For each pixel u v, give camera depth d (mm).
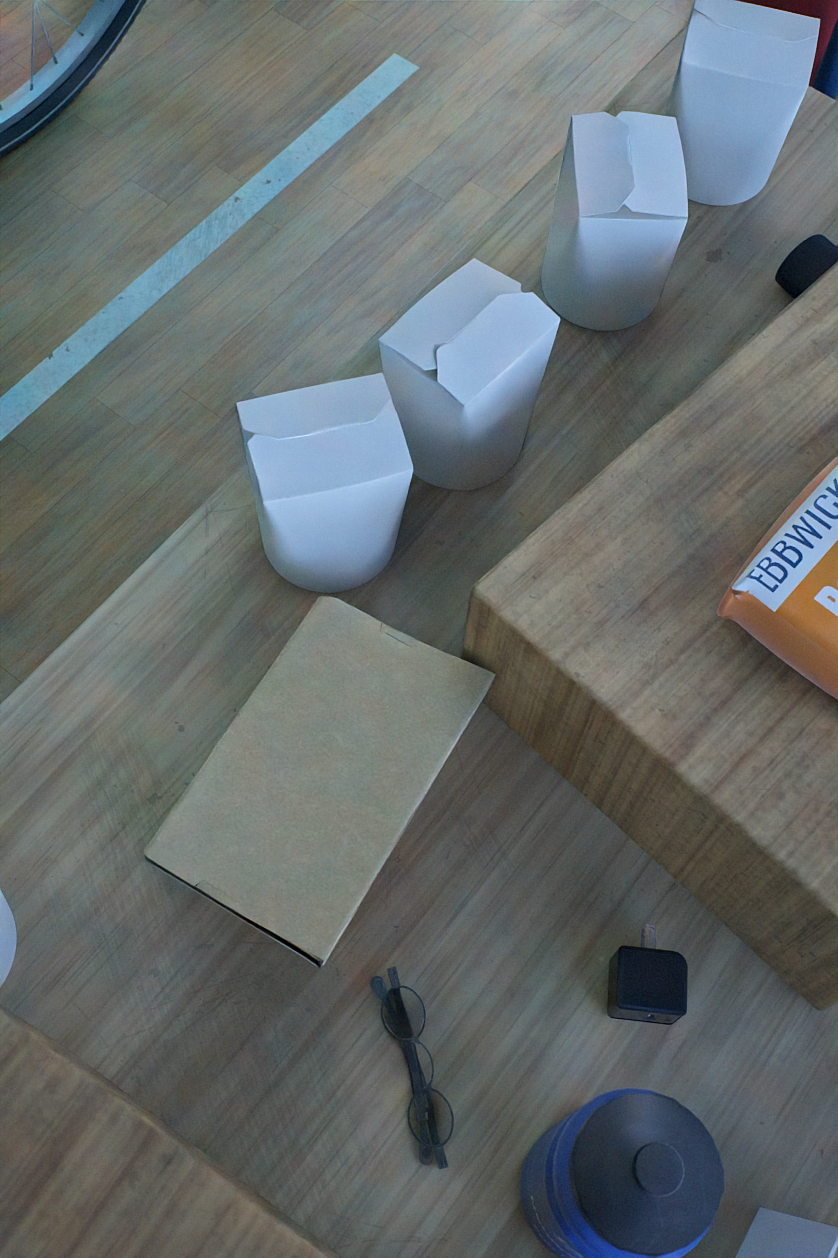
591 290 937
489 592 733
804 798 687
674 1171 536
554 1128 653
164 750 824
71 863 790
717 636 726
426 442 870
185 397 1457
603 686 711
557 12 1743
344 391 800
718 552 749
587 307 955
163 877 789
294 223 1571
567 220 905
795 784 690
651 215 874
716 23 942
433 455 877
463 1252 706
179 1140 560
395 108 1658
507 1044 754
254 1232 489
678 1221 545
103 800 808
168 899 783
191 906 782
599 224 875
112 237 1552
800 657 695
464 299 832
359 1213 713
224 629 861
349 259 1550
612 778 763
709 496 765
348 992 763
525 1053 752
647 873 800
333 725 770
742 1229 716
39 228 1554
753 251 1016
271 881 729
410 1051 745
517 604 731
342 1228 709
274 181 1597
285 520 787
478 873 796
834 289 836
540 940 780
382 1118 734
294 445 778
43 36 1691
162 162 1605
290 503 773
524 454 928
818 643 686
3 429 1429
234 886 728
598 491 764
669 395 955
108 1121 504
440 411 826
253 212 1574
